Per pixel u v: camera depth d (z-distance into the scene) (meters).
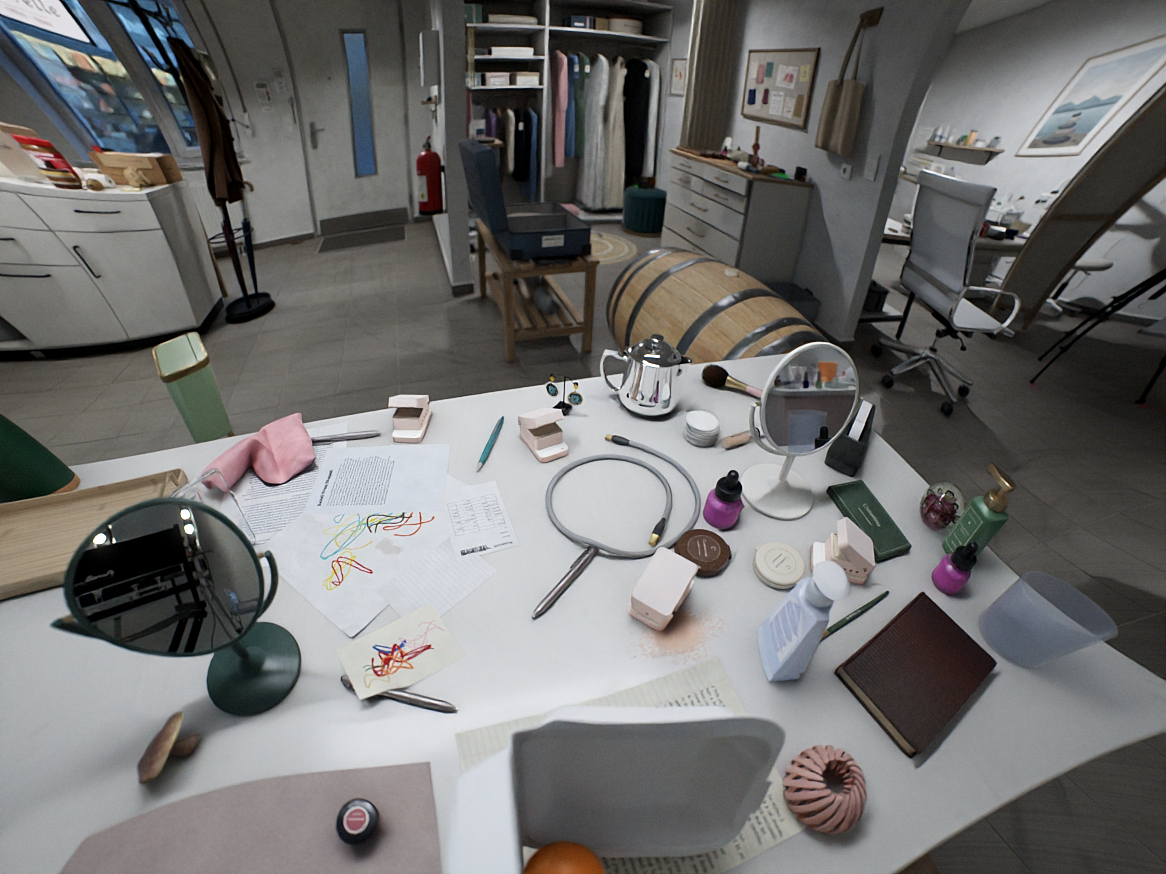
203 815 0.355
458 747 0.433
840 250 2.578
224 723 0.415
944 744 0.425
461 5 2.040
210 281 2.807
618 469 0.768
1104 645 0.522
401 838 0.355
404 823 0.365
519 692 0.488
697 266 1.868
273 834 0.347
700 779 0.356
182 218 2.418
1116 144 2.548
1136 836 0.963
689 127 3.224
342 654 0.500
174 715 0.383
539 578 0.606
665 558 0.555
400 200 4.359
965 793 0.393
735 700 0.483
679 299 1.778
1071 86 4.084
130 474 0.686
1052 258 3.225
